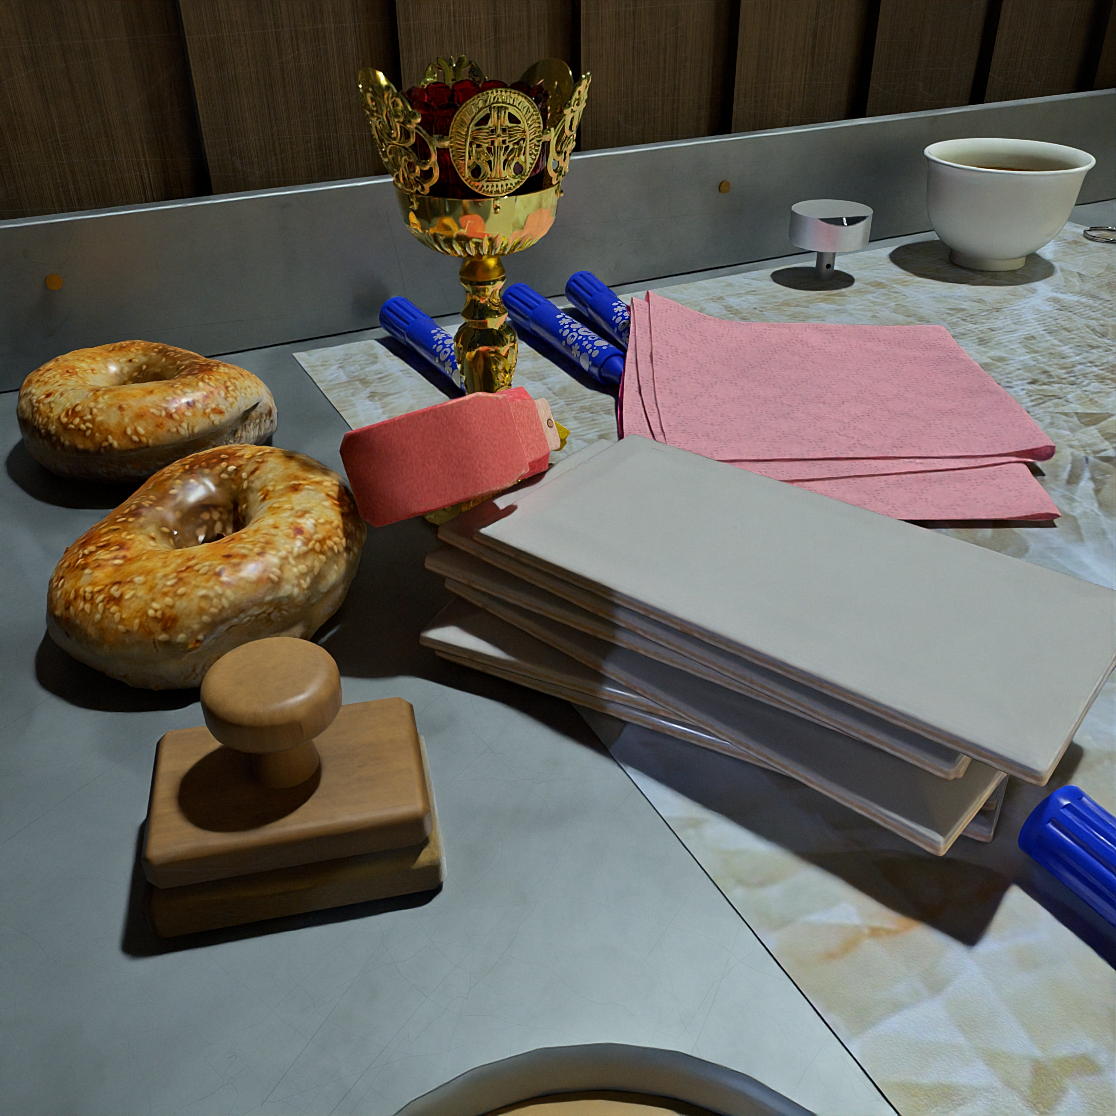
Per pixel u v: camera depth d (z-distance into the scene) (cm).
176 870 21.2
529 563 27.3
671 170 56.0
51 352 46.5
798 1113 15.6
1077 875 21.9
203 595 27.8
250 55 49.5
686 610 24.9
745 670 24.2
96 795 25.7
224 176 51.3
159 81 48.9
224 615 27.9
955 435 39.8
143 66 48.3
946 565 26.1
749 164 58.0
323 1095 19.2
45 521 36.9
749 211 59.5
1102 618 24.4
